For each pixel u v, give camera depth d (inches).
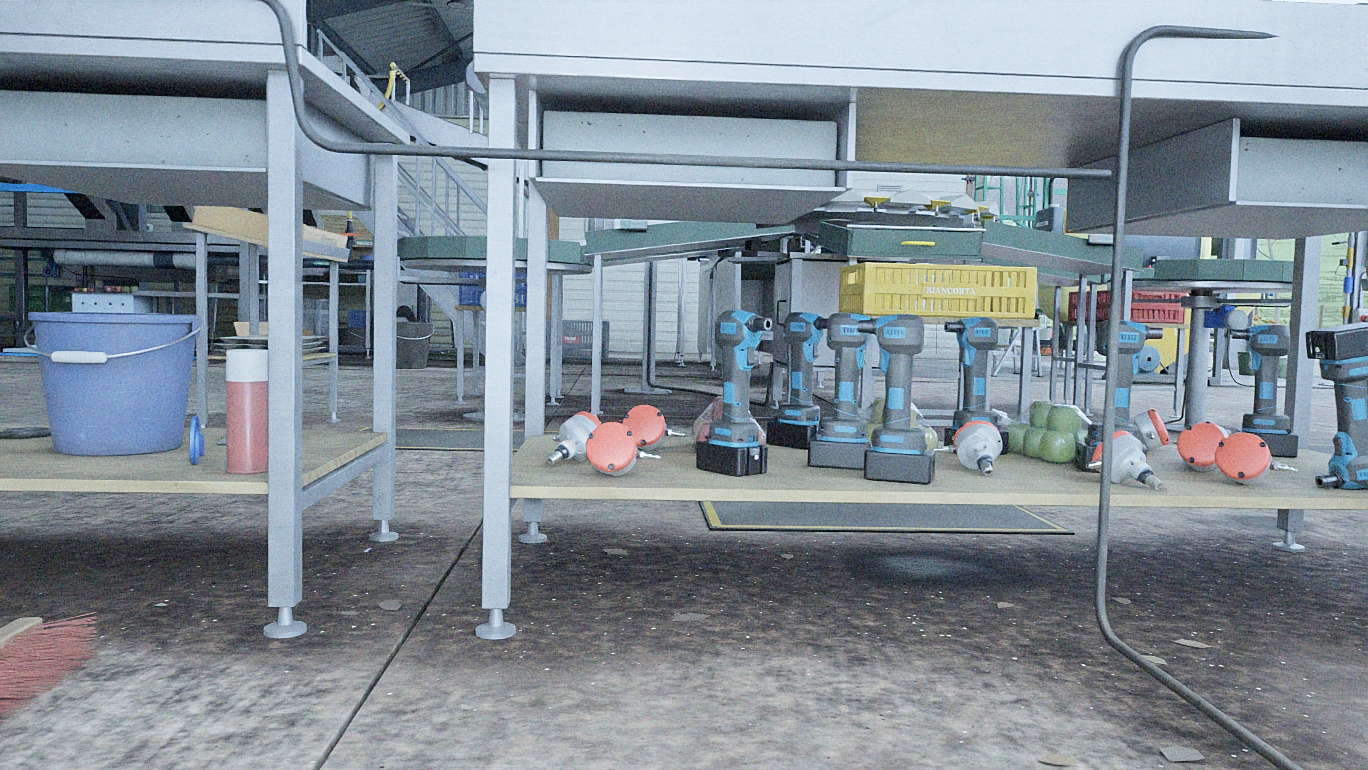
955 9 60.28
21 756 44.49
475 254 165.73
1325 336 67.93
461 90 915.06
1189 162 70.83
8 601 66.92
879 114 67.99
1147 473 66.94
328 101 68.38
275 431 60.64
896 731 49.59
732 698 53.30
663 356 456.20
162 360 70.76
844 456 71.90
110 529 88.42
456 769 44.32
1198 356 191.34
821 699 53.48
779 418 83.88
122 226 438.77
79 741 46.14
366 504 102.34
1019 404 136.92
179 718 48.95
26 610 65.11
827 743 48.00
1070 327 239.24
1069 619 69.00
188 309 486.52
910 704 53.10
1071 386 318.16
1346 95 62.07
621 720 50.07
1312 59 61.79
